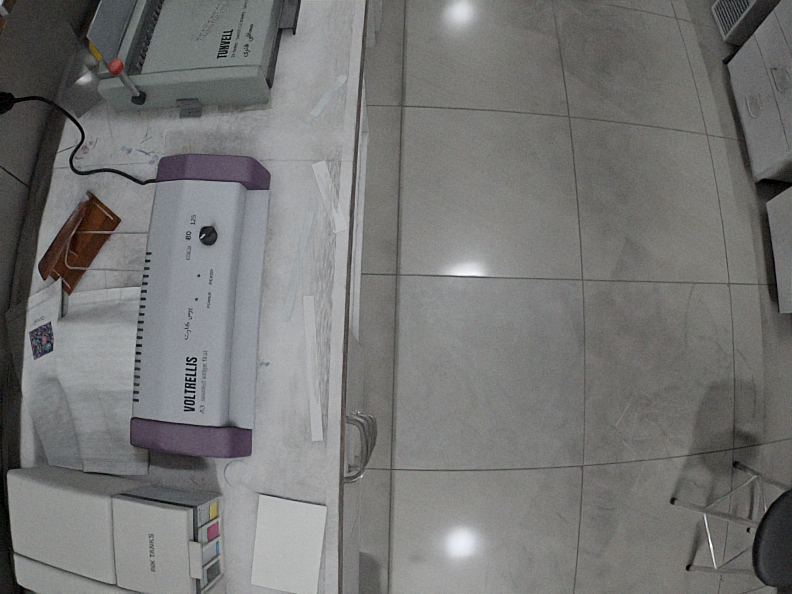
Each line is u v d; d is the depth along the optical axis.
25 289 0.801
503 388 1.662
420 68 1.925
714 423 1.634
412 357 1.682
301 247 0.825
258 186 0.798
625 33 1.999
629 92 1.927
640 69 1.956
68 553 0.551
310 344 0.791
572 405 1.651
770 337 1.708
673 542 1.535
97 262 0.815
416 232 1.777
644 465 1.604
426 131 1.863
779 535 1.073
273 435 0.759
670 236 1.791
